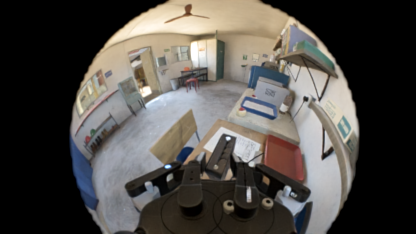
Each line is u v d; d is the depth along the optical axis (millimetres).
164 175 65
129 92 1676
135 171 1082
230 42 2896
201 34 2608
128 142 1470
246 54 3085
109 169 1010
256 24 1117
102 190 699
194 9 565
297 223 100
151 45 1608
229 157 121
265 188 72
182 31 1896
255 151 476
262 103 775
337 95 134
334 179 127
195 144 1453
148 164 1183
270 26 947
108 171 979
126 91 1628
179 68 3251
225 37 2759
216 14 872
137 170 1097
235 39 2689
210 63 3399
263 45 2392
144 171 1101
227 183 58
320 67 170
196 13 766
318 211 133
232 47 3070
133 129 1744
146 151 1341
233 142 131
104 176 888
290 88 842
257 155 454
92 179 718
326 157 217
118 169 1052
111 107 1522
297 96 642
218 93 2912
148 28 814
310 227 115
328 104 155
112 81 1210
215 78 3892
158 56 2117
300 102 575
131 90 1697
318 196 181
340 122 95
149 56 1915
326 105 168
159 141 416
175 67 3043
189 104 2378
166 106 2377
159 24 859
